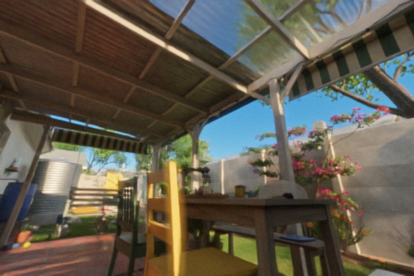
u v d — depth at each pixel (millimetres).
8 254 2730
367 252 2687
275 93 2168
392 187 2625
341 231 2601
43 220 5548
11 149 4363
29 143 5786
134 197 1305
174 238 689
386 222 2600
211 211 1134
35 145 6615
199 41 2015
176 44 2055
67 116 4032
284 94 2098
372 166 2833
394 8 1471
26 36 1942
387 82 6117
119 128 4561
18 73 2500
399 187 2575
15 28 1909
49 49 2028
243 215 933
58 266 2166
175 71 2501
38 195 5698
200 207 1230
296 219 990
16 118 3646
